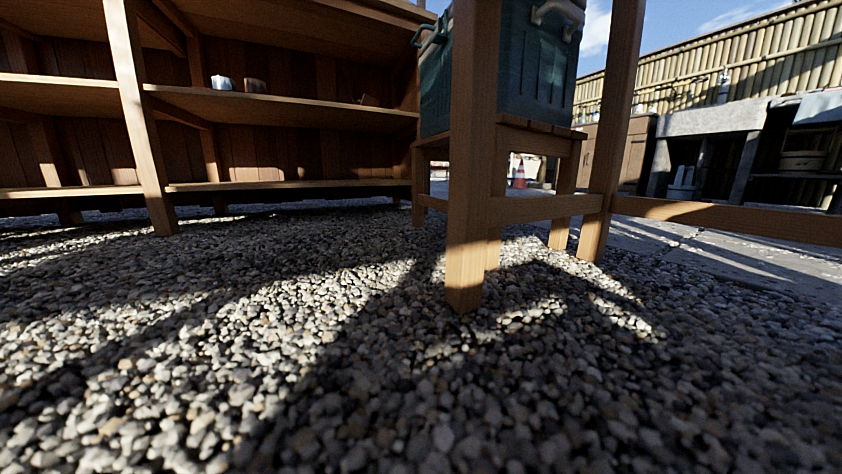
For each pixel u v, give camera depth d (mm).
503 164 374
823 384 161
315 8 711
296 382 187
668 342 226
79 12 516
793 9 1260
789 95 1124
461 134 239
